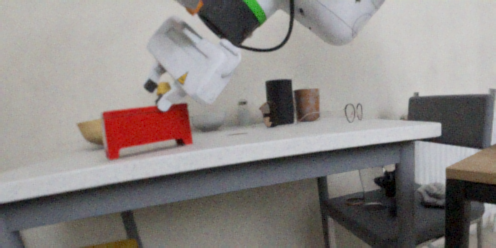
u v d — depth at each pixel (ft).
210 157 1.047
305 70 3.271
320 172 1.514
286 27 3.031
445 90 4.551
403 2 3.831
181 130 1.207
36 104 1.630
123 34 2.040
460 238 1.303
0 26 1.276
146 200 1.032
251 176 1.309
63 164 0.920
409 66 4.089
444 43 4.380
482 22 4.792
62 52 1.701
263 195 3.244
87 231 2.090
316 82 3.377
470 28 4.647
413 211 1.888
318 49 3.306
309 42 3.225
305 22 1.223
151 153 1.045
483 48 4.903
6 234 0.638
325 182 3.342
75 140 1.931
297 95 2.548
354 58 3.595
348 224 2.524
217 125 2.369
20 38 1.417
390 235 2.187
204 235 2.893
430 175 4.249
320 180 3.310
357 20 1.223
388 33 3.798
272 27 2.940
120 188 0.955
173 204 2.648
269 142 1.182
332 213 2.796
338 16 1.158
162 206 2.578
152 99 2.359
